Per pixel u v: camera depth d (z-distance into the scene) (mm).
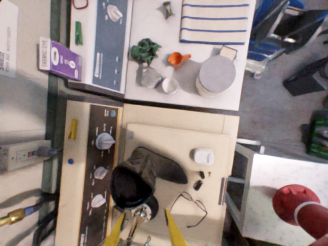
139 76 629
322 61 1202
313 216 551
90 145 514
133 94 636
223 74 464
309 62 1378
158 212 634
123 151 656
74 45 467
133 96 637
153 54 575
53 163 555
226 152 589
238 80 588
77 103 477
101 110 537
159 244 663
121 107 630
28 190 478
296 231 700
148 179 349
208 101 605
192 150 603
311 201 610
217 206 606
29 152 427
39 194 518
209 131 611
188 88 610
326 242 404
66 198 501
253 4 567
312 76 1115
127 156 634
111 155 614
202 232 619
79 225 521
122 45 587
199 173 583
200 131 615
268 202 705
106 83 541
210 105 605
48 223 521
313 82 1142
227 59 460
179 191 619
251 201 713
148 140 620
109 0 509
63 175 497
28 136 454
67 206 502
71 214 502
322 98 1384
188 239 626
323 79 1106
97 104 519
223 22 576
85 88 470
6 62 380
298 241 701
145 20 613
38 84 464
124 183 408
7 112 395
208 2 578
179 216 625
